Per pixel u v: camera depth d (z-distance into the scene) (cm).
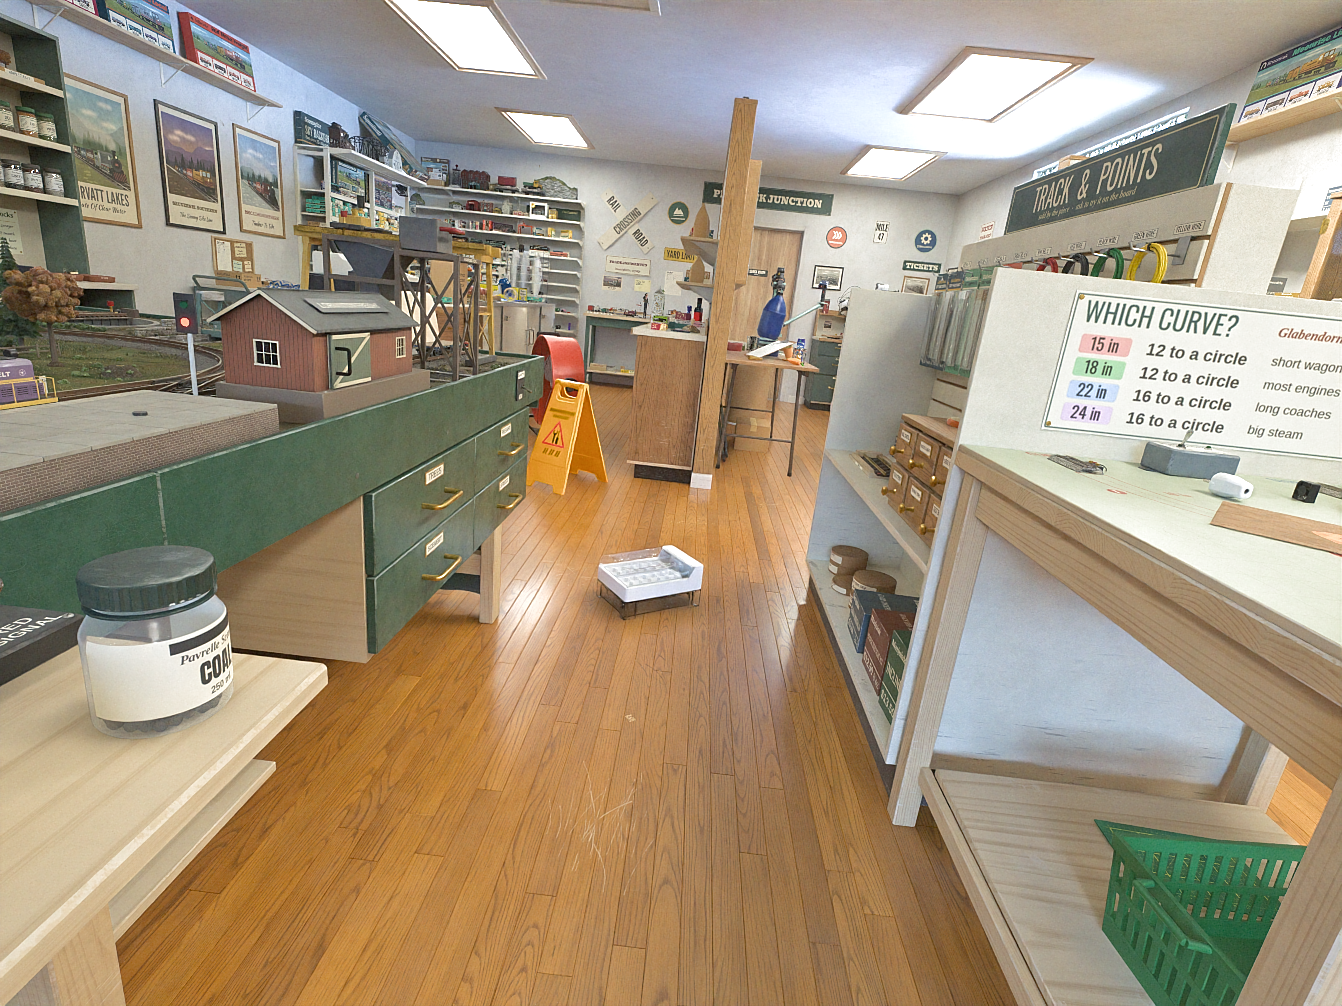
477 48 460.8
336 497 90.8
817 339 786.8
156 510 60.0
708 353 380.9
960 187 736.9
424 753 153.1
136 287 366.5
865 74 434.2
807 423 696.2
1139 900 96.4
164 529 61.3
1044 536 100.9
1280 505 102.8
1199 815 132.8
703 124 592.9
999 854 117.3
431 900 117.1
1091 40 352.8
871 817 147.9
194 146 461.0
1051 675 142.6
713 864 130.9
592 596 242.3
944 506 133.6
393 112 668.4
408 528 116.5
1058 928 103.6
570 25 405.3
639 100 542.0
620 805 143.6
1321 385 123.5
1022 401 127.2
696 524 334.9
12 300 104.4
